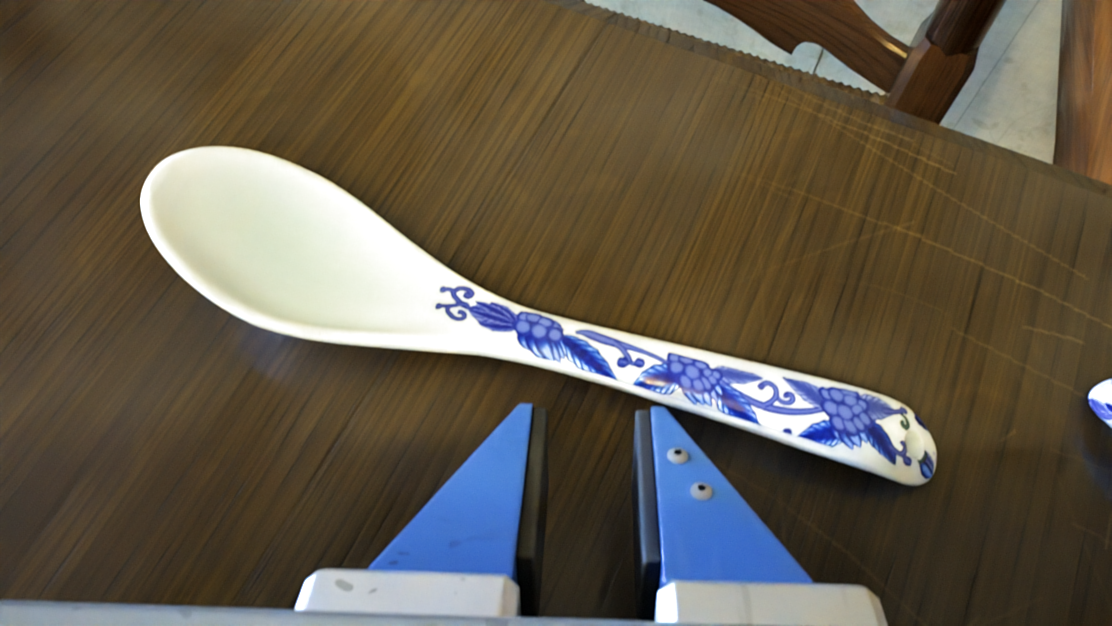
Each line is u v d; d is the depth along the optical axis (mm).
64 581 123
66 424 135
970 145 166
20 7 178
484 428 136
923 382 141
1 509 128
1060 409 139
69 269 148
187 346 142
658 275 150
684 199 158
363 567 125
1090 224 157
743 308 147
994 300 149
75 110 165
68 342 142
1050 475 134
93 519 128
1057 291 150
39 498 129
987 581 126
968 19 493
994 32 693
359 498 130
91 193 156
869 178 161
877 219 156
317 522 128
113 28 176
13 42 174
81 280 147
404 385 139
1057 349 144
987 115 761
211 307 145
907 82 540
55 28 176
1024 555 128
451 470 132
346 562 125
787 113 168
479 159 161
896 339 145
